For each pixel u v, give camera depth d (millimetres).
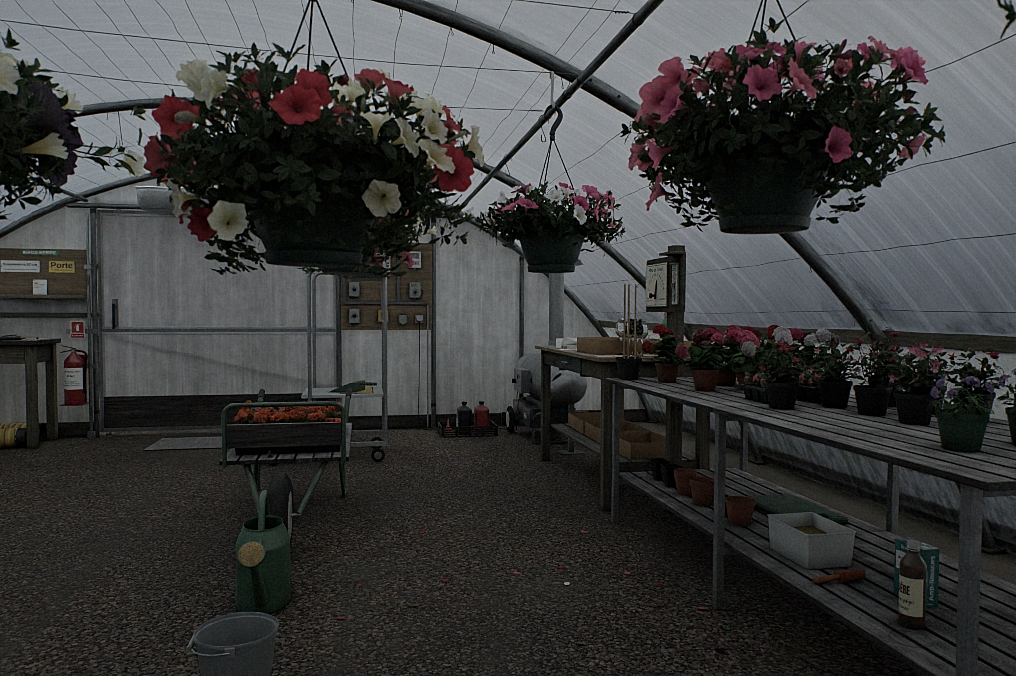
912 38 1839
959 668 1592
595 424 4936
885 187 2472
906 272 2791
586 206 2594
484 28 2826
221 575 3022
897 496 2819
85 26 3329
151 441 6127
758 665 2267
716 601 2689
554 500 4250
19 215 6084
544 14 2605
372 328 6715
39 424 6085
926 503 3758
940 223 2422
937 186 2289
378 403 6821
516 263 7021
